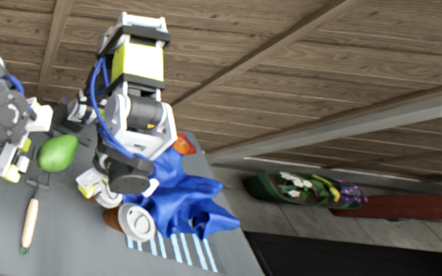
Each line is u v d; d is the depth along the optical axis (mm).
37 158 310
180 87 595
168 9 387
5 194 482
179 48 466
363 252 563
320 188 932
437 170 865
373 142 721
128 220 355
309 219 972
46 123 215
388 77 460
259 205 1002
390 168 912
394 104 517
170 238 440
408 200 801
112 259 413
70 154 296
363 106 556
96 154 335
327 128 640
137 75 258
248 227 937
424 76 445
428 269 476
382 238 935
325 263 629
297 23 376
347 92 522
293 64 464
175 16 395
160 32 273
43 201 477
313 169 1015
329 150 833
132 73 262
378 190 1080
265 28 392
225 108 654
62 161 289
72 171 526
